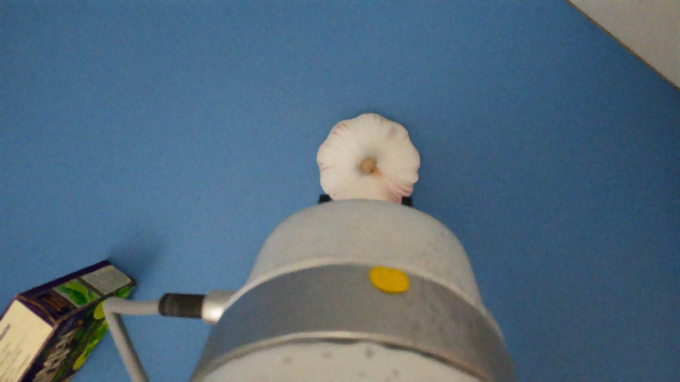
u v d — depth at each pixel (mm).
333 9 251
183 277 268
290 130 258
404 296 80
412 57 250
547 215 250
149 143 264
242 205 263
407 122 253
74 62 264
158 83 262
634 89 243
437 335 74
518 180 250
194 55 259
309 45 254
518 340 256
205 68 259
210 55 258
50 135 268
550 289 253
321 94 255
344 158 213
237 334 80
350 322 73
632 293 250
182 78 260
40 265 275
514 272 254
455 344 74
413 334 72
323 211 133
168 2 258
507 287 255
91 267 253
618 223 248
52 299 209
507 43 246
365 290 80
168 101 262
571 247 251
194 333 270
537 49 245
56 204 271
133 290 271
